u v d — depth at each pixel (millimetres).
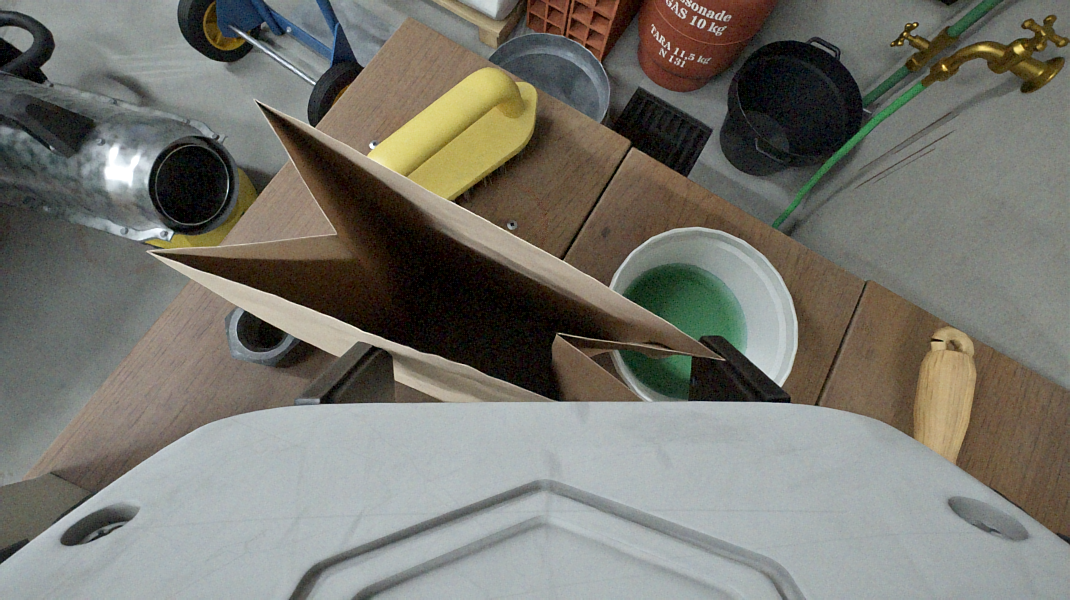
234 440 55
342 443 54
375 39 1297
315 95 1049
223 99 1224
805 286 378
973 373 306
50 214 890
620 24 1277
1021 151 659
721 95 1357
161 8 1268
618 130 1386
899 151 972
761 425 57
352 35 1293
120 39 1237
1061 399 375
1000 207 636
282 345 310
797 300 375
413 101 386
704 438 54
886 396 363
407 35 399
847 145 963
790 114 1308
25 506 263
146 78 1219
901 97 836
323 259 124
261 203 356
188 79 1228
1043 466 361
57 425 1021
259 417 60
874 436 56
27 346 1051
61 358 1051
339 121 376
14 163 825
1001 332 532
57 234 1111
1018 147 668
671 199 386
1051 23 658
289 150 112
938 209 753
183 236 967
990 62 717
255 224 352
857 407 360
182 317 332
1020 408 371
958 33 956
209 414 320
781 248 384
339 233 116
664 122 1401
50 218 1118
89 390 1041
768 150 1106
